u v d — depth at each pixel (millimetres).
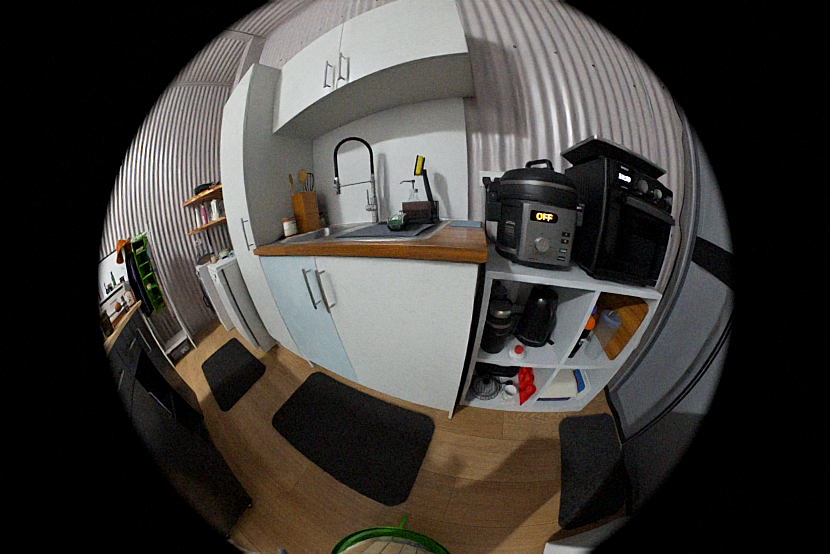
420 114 592
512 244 494
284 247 522
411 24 170
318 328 711
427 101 549
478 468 496
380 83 392
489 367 878
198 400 496
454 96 501
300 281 606
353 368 766
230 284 823
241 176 492
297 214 820
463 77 356
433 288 424
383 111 621
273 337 1122
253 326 1016
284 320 845
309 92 390
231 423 503
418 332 506
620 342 412
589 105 284
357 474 477
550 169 376
